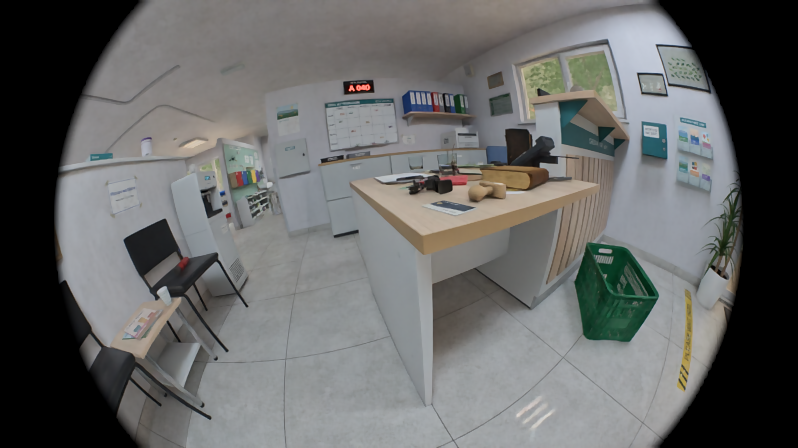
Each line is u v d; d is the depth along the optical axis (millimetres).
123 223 314
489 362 638
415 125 2618
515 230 916
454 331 852
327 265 1641
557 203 325
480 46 1767
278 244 2250
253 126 3769
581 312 691
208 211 1134
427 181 462
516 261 941
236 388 474
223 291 1162
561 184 451
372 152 2541
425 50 1998
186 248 972
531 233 815
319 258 1784
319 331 919
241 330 856
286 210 2359
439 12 1128
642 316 322
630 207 906
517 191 387
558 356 534
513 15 945
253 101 2424
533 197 335
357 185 788
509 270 1004
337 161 1970
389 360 736
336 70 2316
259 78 1781
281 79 2073
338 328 943
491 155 1500
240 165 3494
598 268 609
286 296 1226
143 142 444
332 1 830
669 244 491
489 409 433
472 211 289
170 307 412
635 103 538
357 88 2147
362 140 2431
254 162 4420
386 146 2579
